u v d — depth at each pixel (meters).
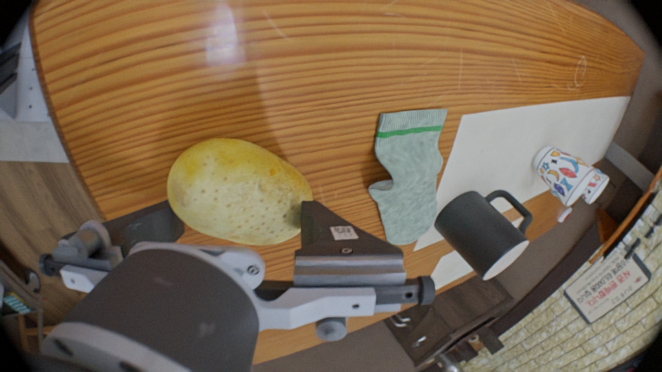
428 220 0.392
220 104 0.188
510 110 0.323
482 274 0.349
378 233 0.373
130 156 0.181
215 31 0.154
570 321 0.963
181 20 0.140
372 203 0.327
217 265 0.095
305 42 0.183
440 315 1.194
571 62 0.318
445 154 0.325
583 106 0.416
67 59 0.119
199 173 0.160
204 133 0.197
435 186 0.347
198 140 0.198
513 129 0.353
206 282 0.084
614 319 0.741
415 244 0.440
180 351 0.055
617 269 0.742
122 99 0.154
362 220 0.340
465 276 0.700
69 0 0.095
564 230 0.962
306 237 0.180
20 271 0.884
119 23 0.123
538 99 0.337
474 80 0.267
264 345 0.487
